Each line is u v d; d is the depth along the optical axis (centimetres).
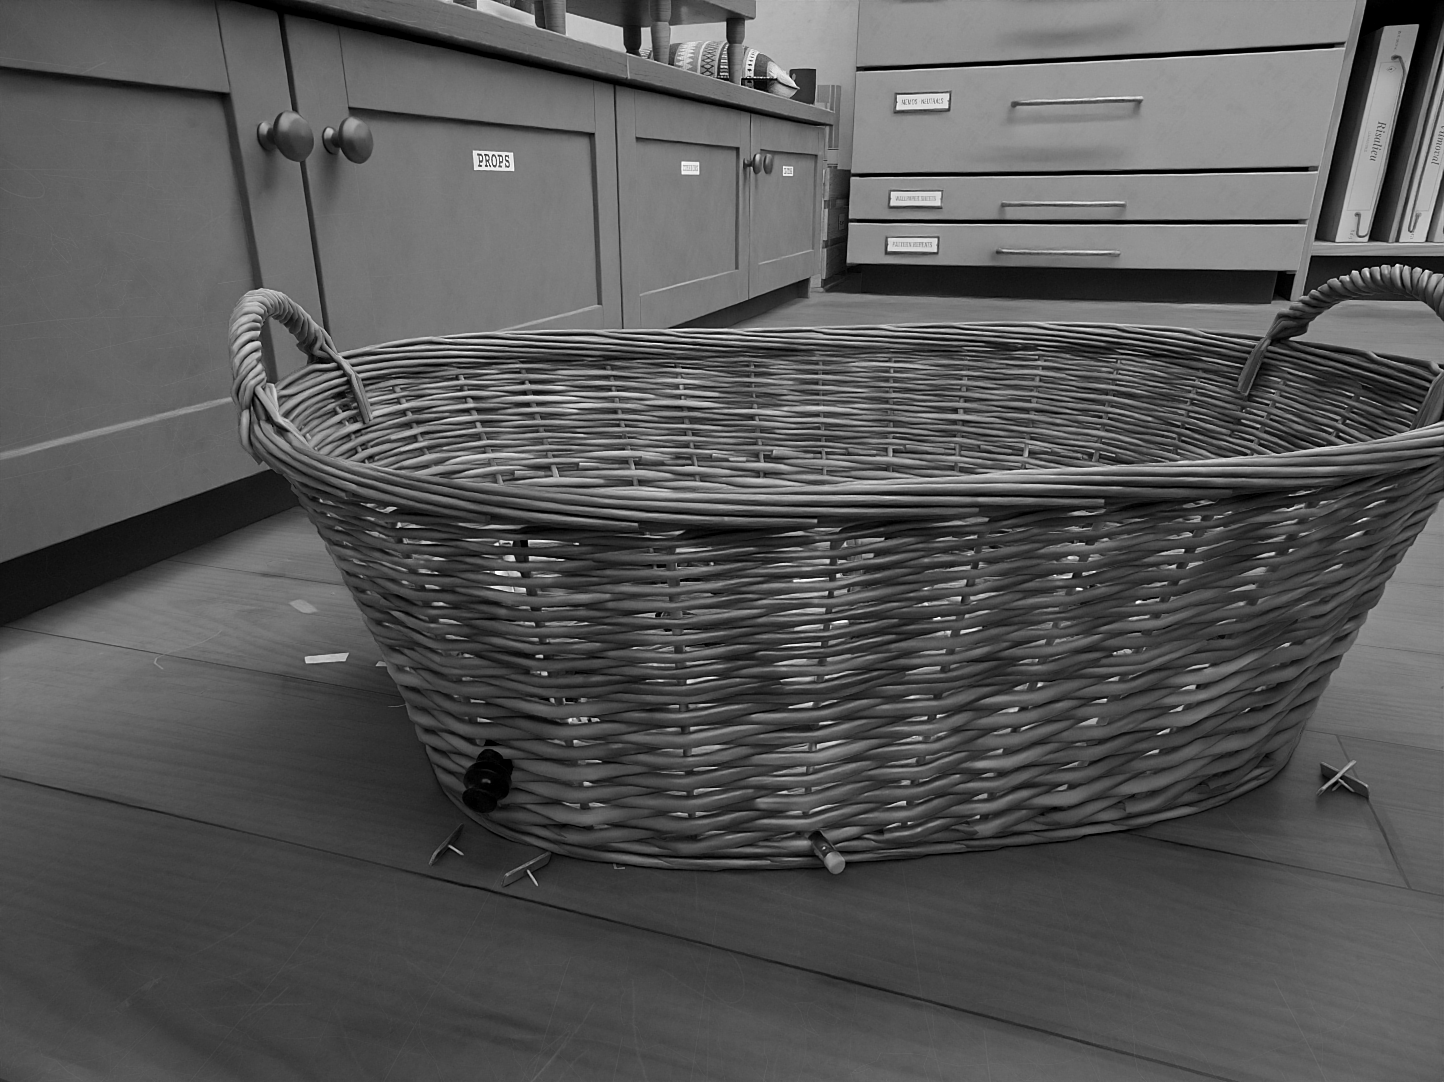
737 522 31.5
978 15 222.2
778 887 40.6
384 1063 32.7
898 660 36.5
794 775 39.1
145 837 43.9
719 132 165.6
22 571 65.5
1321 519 37.3
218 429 72.8
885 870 41.6
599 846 41.2
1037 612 36.5
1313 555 38.7
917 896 40.1
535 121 109.8
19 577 65.3
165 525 75.4
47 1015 34.8
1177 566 36.7
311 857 42.5
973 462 68.5
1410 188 226.0
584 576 34.0
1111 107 219.7
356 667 59.0
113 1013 34.8
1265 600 39.3
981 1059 32.8
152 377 68.1
